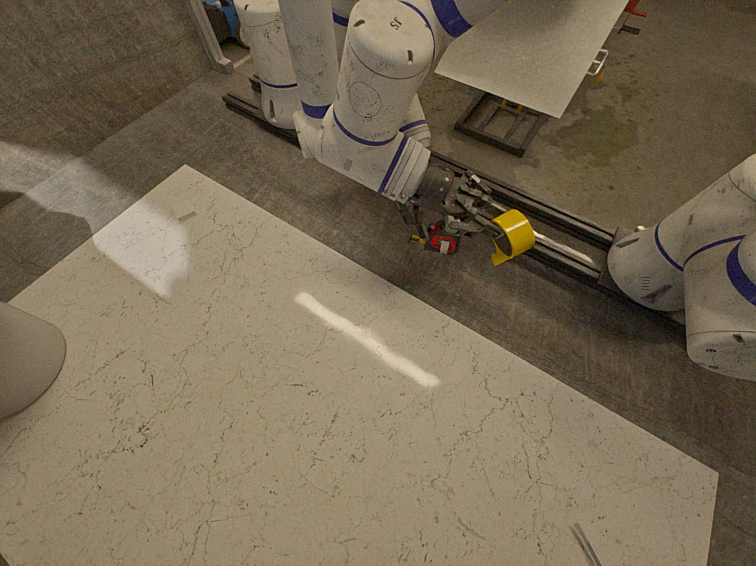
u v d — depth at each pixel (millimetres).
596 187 1849
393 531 531
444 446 589
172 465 572
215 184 880
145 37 917
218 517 537
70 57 806
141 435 594
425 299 726
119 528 529
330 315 706
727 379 649
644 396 632
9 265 759
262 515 539
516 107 2166
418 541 525
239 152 939
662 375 651
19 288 731
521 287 742
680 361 665
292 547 520
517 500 551
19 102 769
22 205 843
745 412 620
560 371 654
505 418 612
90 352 664
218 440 591
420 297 728
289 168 911
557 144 2013
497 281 748
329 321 699
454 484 562
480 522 537
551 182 1866
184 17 975
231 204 848
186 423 604
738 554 520
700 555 518
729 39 2611
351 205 850
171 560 511
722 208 494
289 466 573
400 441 592
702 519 540
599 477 568
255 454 581
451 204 498
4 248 781
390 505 547
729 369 464
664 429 605
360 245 792
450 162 872
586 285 745
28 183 859
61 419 605
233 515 539
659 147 2010
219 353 665
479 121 2111
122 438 591
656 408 622
